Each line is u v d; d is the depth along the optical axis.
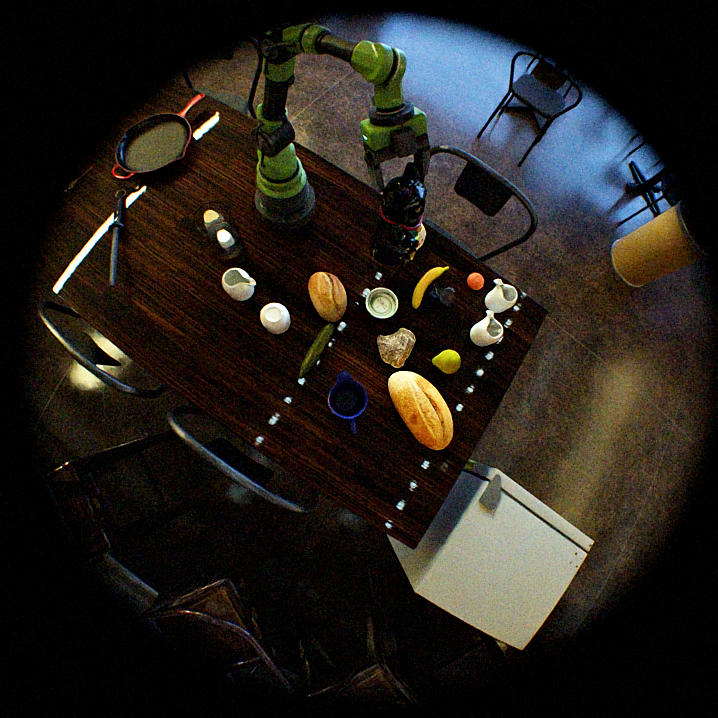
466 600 0.867
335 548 1.627
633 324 2.137
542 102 1.804
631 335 2.117
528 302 0.992
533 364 1.960
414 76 2.244
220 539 1.553
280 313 0.780
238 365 0.838
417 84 2.230
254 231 0.904
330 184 0.963
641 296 2.194
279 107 0.561
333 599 1.579
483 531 0.908
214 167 0.921
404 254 0.585
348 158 2.021
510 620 0.872
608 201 2.308
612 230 2.257
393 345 0.871
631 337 2.115
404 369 0.899
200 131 0.936
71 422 1.527
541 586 0.903
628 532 1.873
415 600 1.634
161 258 0.853
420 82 2.239
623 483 1.923
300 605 1.422
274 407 0.833
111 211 0.853
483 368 0.933
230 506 1.589
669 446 2.026
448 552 0.885
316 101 2.072
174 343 0.822
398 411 0.843
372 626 1.089
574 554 0.935
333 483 0.822
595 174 2.341
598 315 2.098
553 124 2.374
